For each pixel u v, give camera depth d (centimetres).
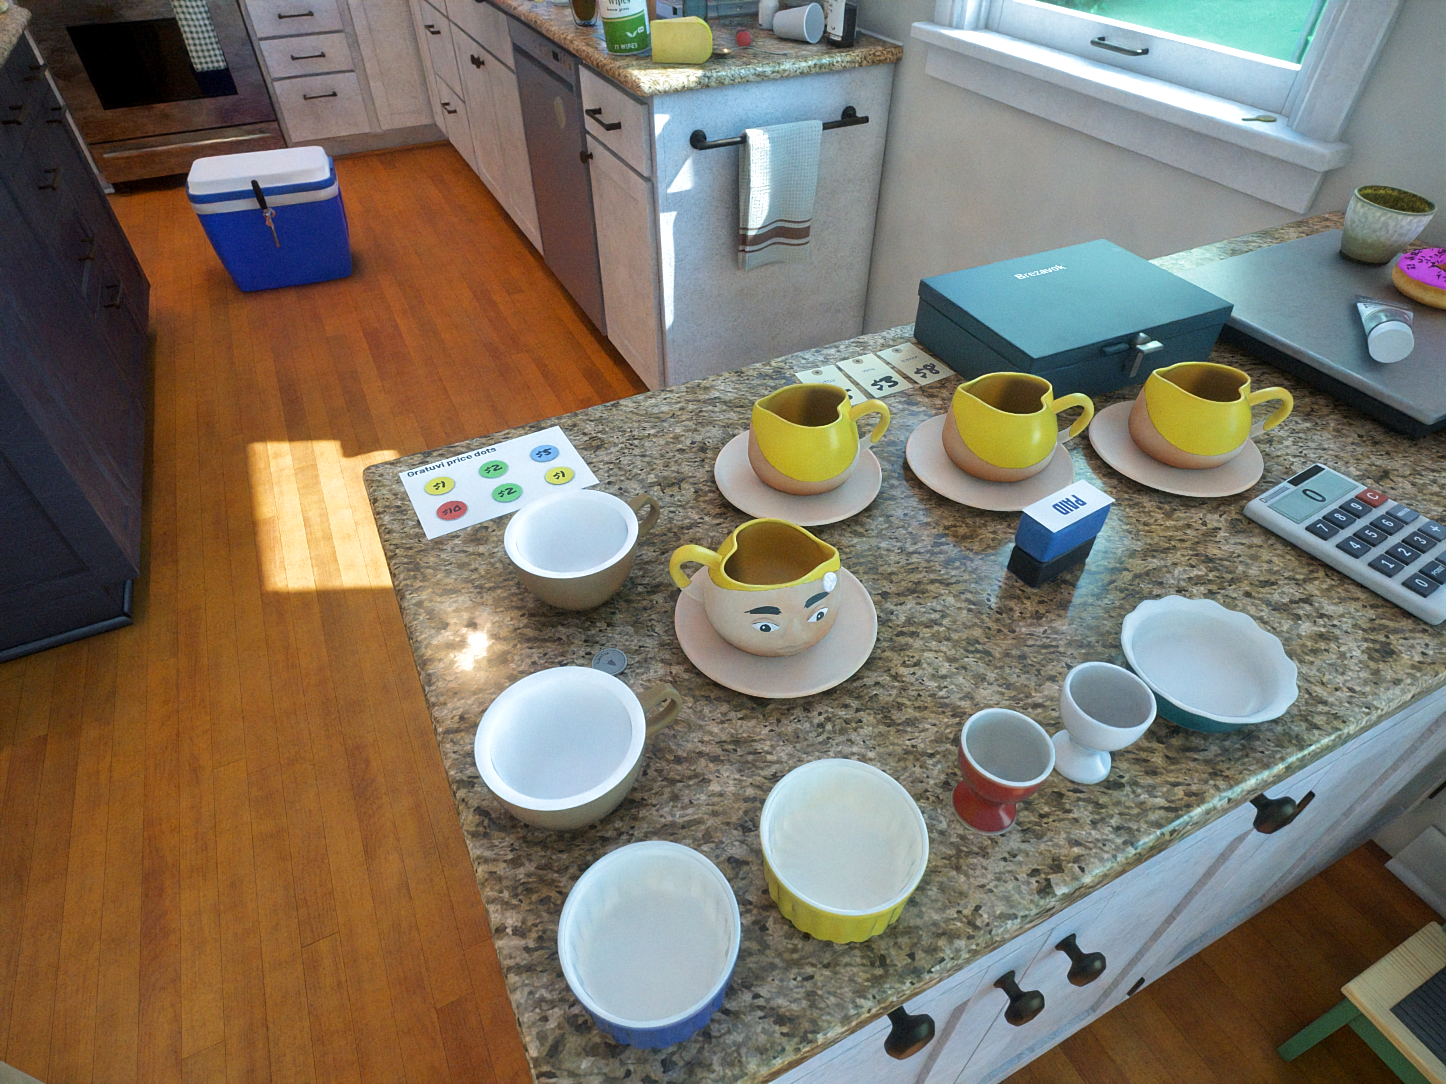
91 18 328.9
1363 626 59.1
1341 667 56.4
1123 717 49.0
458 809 49.3
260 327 280.1
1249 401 68.8
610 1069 38.9
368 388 251.2
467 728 53.1
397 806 147.9
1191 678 54.9
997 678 55.9
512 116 272.7
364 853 141.4
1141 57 141.9
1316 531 63.8
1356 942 129.7
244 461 224.2
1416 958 105.0
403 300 294.3
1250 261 95.1
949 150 183.2
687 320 207.3
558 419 79.1
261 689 167.3
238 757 155.6
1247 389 69.1
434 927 132.1
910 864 44.1
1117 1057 118.1
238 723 161.2
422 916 133.4
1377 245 91.9
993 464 67.6
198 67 344.6
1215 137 124.6
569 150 225.2
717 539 66.4
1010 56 153.9
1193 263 104.1
